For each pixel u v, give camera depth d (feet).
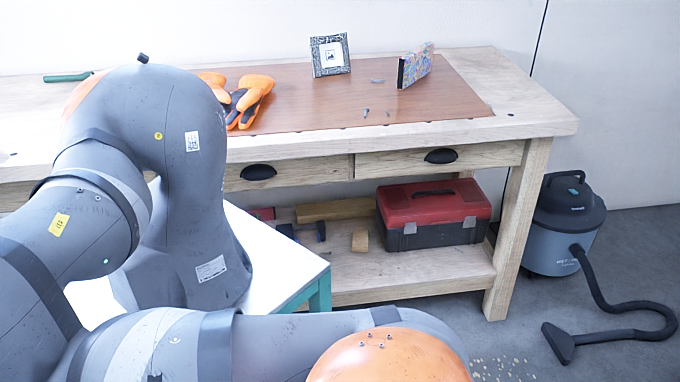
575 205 6.115
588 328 6.178
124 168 2.106
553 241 6.259
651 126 7.281
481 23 6.017
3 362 1.441
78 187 1.935
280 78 5.362
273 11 5.585
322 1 5.601
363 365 1.056
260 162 4.521
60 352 1.600
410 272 5.876
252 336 1.381
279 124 4.492
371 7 5.717
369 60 5.771
